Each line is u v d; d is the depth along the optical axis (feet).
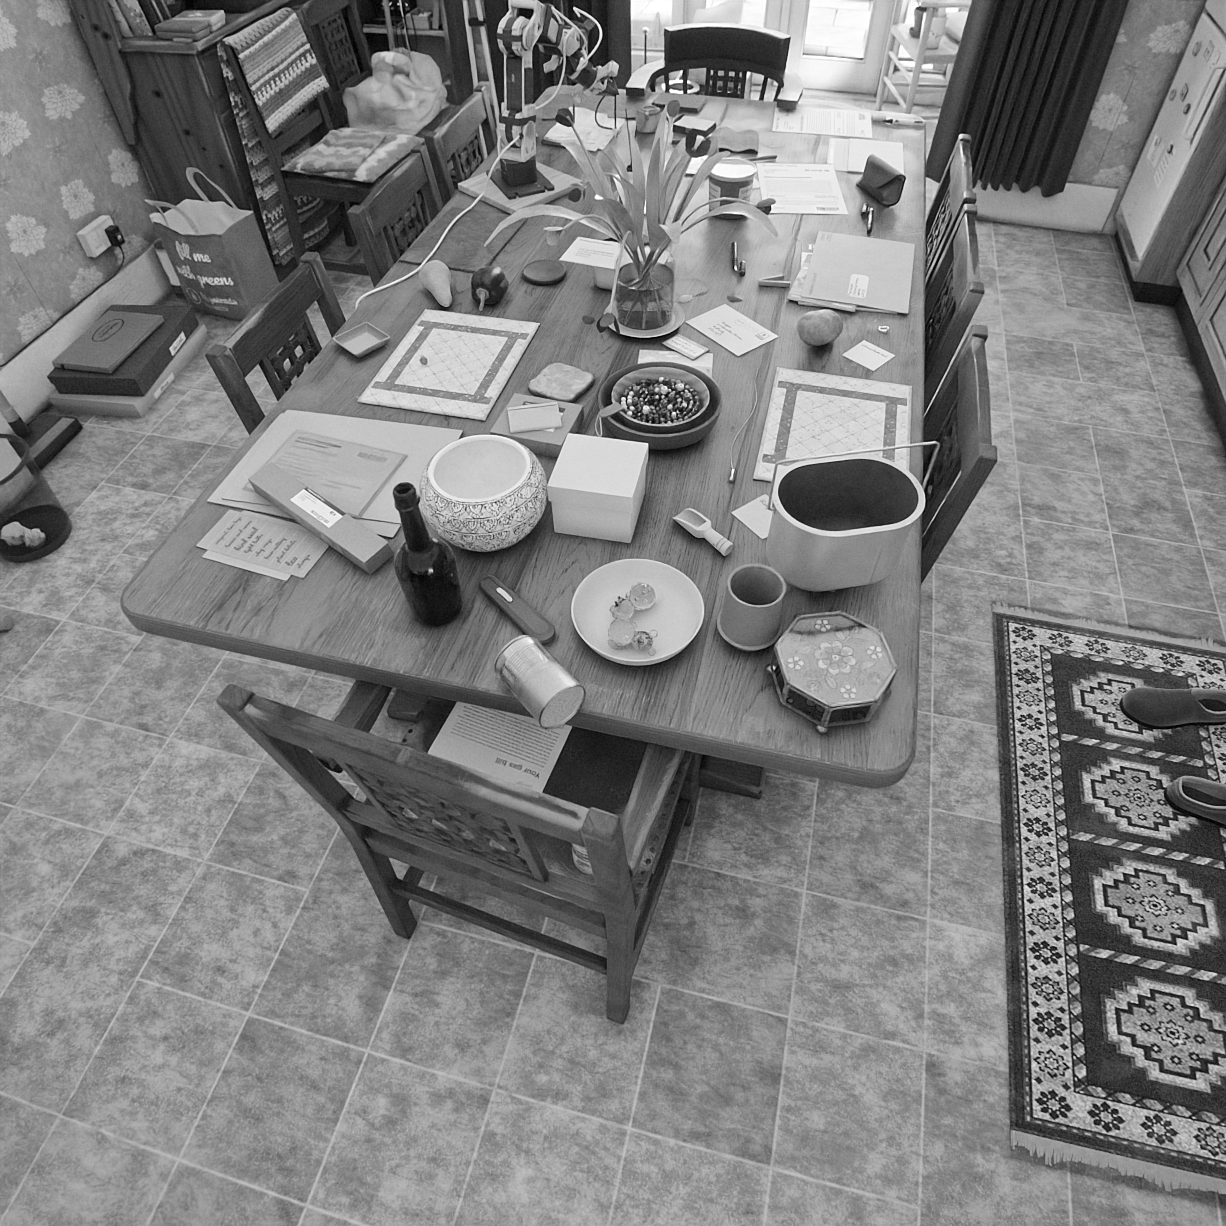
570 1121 4.717
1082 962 5.215
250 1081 4.857
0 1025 5.048
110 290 9.739
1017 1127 4.634
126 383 8.816
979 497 8.029
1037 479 8.189
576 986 5.199
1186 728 6.310
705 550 4.242
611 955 4.252
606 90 7.212
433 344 5.456
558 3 9.876
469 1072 4.887
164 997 5.164
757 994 5.153
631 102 8.231
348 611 4.011
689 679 3.732
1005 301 10.345
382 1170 4.564
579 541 4.293
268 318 5.146
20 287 8.639
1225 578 7.321
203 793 6.088
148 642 7.007
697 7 14.598
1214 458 8.380
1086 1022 4.984
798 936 5.379
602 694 3.686
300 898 5.577
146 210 10.105
